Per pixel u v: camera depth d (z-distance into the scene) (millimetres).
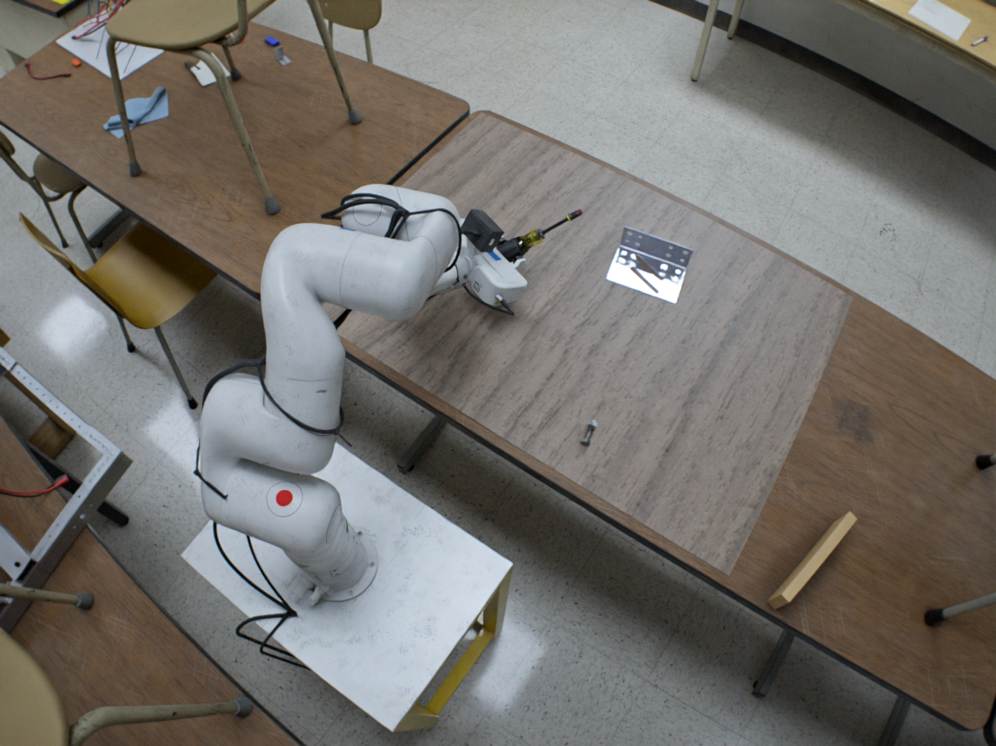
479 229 1116
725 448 1141
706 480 1111
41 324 2144
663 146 2594
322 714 1564
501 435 1150
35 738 514
